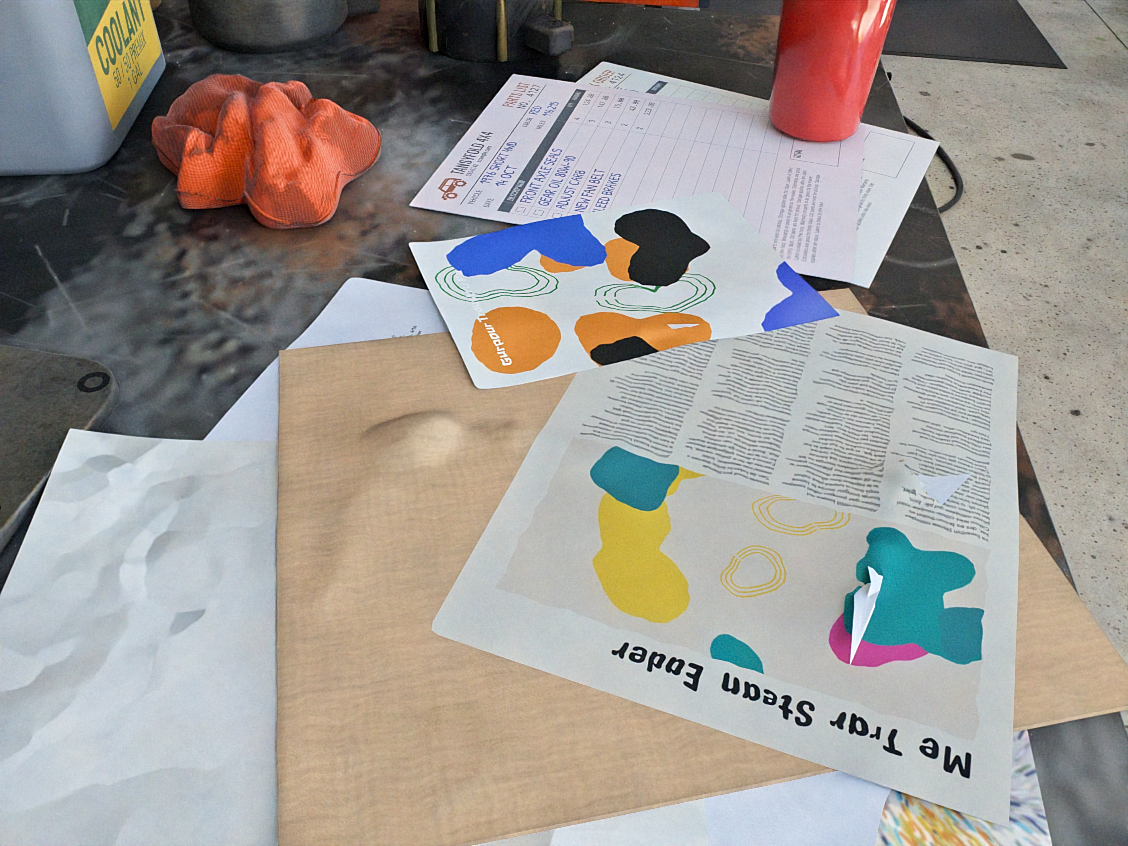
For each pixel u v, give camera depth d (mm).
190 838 305
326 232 580
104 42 611
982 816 314
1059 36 3253
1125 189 2460
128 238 571
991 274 2144
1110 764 337
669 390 472
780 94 669
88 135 605
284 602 369
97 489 415
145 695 345
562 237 578
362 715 335
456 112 705
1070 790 330
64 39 565
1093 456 1718
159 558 392
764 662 355
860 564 388
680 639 361
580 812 311
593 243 574
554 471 423
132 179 623
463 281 543
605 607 371
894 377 485
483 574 381
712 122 700
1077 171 2523
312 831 304
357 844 302
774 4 3366
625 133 682
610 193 619
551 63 776
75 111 591
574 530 400
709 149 668
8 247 561
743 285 542
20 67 565
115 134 628
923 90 2874
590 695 343
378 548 390
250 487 422
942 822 316
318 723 331
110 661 355
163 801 315
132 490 417
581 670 350
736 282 545
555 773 321
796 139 684
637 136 679
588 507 409
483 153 654
